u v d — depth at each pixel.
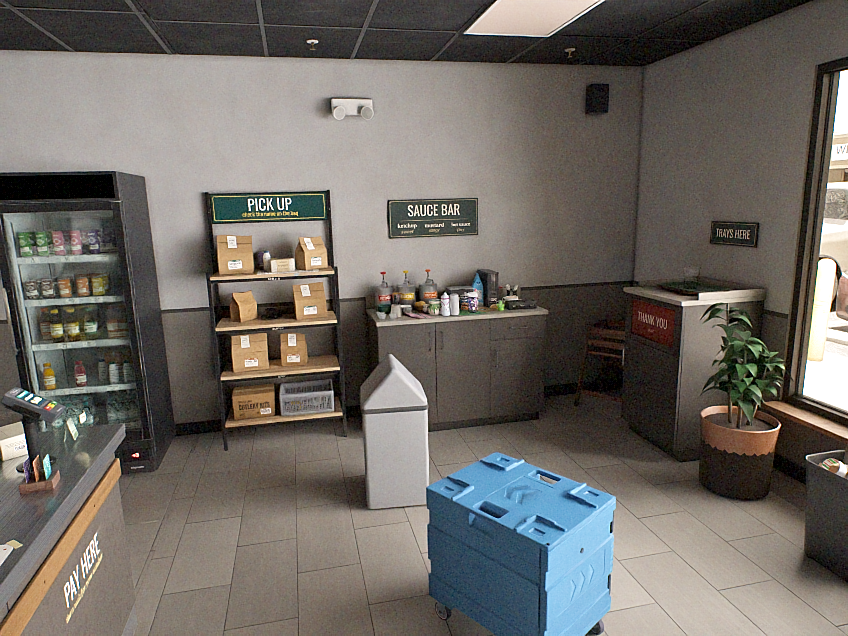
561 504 2.159
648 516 3.154
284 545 2.980
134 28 3.349
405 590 2.608
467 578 2.218
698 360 3.638
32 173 3.271
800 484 3.453
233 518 3.250
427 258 4.615
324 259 4.215
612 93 4.690
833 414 3.261
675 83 4.346
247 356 4.153
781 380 3.577
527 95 4.537
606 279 5.008
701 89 4.081
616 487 3.478
